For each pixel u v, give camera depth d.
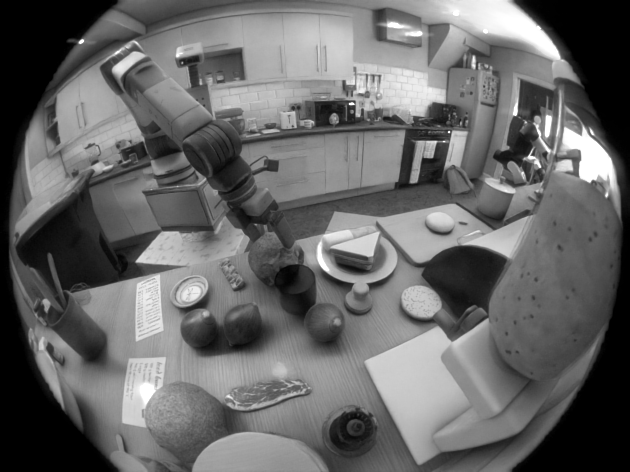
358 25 1.972
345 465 0.204
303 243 0.611
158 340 0.365
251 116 2.308
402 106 2.488
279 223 0.391
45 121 0.936
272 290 0.478
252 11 1.397
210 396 0.241
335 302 0.446
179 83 1.606
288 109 2.396
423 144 2.513
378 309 0.425
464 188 2.795
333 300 0.450
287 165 2.218
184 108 0.269
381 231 0.643
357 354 0.351
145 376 0.296
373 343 0.366
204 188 0.647
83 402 0.192
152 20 1.161
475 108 2.445
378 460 0.205
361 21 1.944
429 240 0.569
